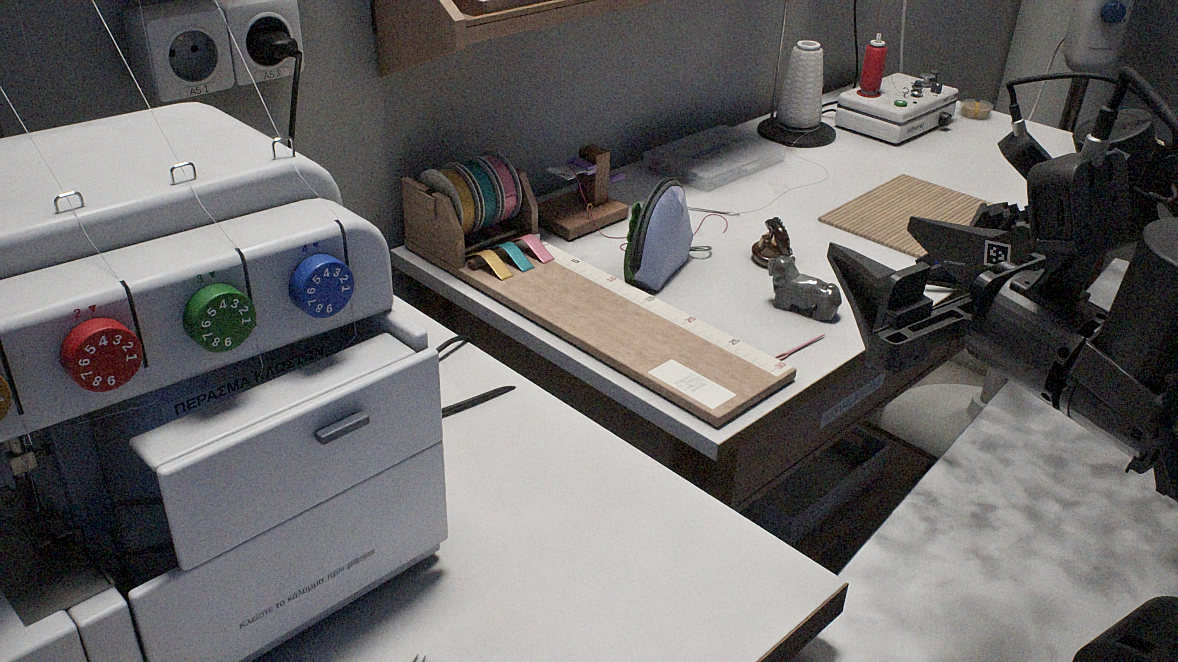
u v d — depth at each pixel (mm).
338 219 556
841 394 972
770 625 636
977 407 1949
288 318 551
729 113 1400
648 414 839
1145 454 508
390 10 921
